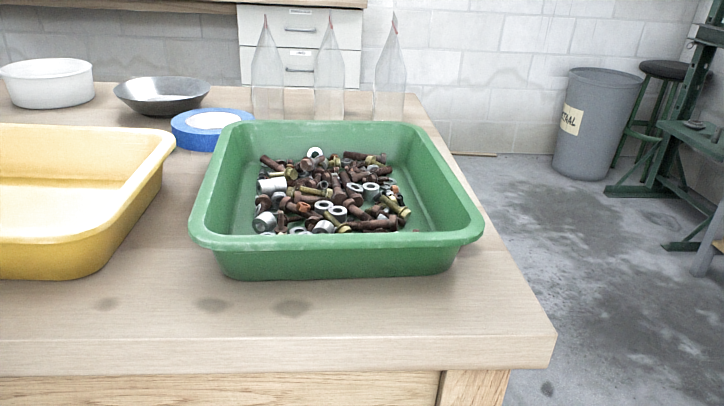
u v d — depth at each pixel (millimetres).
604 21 2684
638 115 2964
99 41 2554
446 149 737
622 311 1740
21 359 368
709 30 2162
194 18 2532
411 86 2783
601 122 2536
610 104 2483
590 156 2637
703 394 1428
